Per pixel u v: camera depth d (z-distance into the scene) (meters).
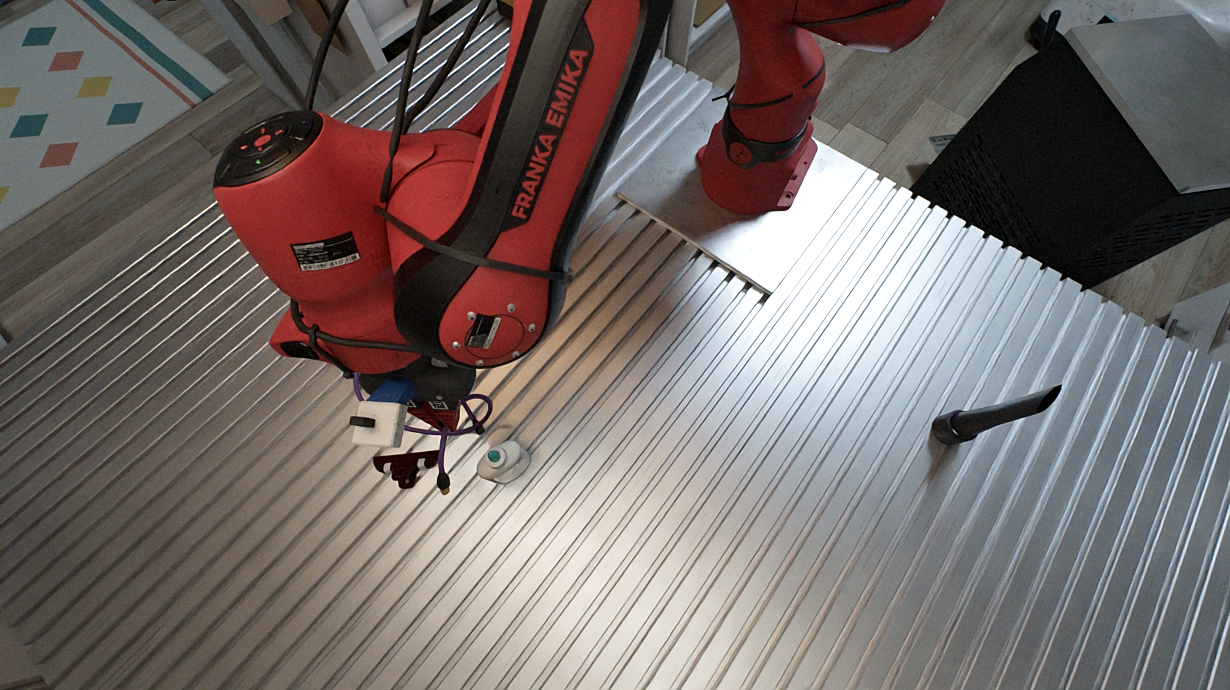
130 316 0.747
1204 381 0.709
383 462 0.649
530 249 0.255
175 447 0.671
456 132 0.334
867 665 0.571
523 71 0.207
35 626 0.591
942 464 0.656
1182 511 0.631
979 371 0.705
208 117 1.969
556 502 0.641
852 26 0.493
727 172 0.753
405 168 0.301
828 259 0.776
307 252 0.287
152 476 0.666
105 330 0.738
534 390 0.698
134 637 0.590
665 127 0.882
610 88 0.224
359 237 0.302
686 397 0.705
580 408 0.688
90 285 0.768
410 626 0.595
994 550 0.615
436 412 0.493
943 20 2.156
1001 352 0.716
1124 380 0.704
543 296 0.277
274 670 0.582
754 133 0.667
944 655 0.573
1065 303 0.745
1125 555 0.612
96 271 1.703
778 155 0.693
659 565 0.622
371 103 0.912
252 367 0.714
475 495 0.645
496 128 0.222
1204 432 0.669
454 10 1.379
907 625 0.585
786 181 0.747
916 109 1.961
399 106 0.291
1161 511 0.637
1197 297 1.475
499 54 0.963
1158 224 1.120
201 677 0.580
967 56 2.071
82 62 2.086
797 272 0.768
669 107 0.907
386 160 0.294
